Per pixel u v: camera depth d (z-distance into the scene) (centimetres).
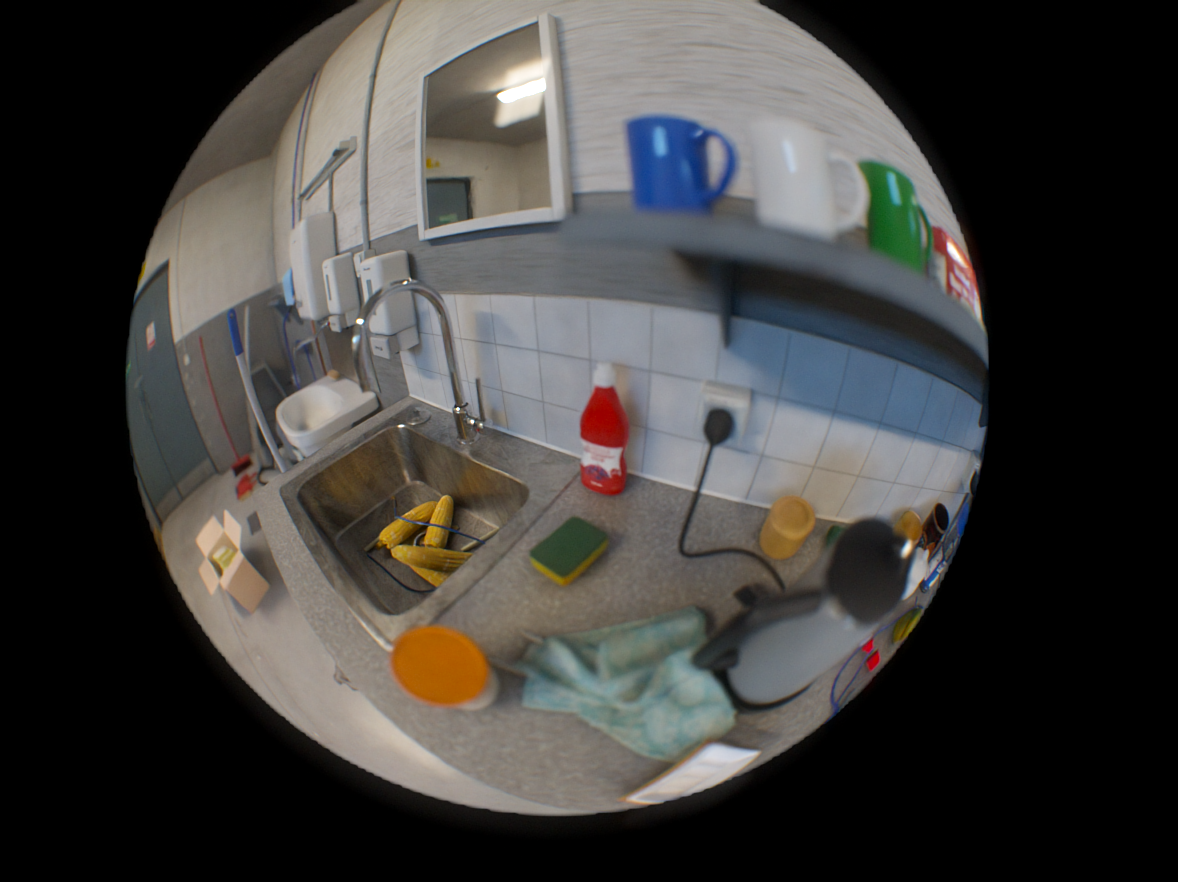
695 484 52.6
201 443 148.6
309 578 34.1
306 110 80.1
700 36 19.4
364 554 59.0
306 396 118.2
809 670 10.5
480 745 15.4
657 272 43.4
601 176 41.0
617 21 23.3
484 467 63.4
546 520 50.2
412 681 18.0
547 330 56.6
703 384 43.4
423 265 68.5
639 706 18.4
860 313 27.9
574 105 36.7
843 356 31.1
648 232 18.7
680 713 16.8
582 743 16.3
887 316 24.8
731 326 39.8
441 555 52.3
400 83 48.3
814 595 13.4
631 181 25.1
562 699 22.2
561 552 40.8
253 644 47.9
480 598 36.9
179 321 106.2
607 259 46.5
